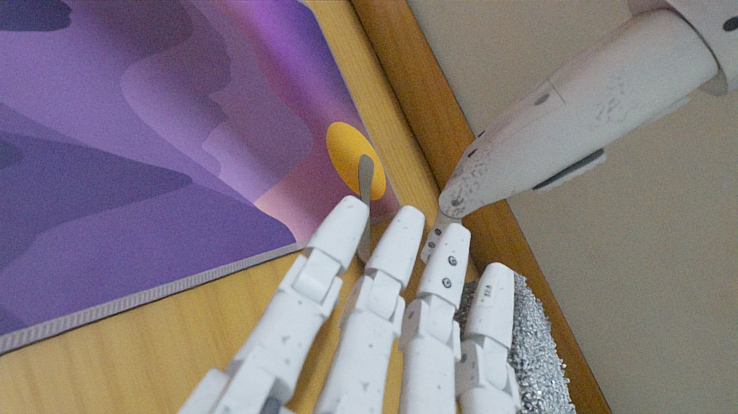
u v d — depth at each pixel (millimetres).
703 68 94
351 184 248
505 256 378
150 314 113
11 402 82
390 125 373
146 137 136
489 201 135
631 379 337
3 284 88
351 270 210
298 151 213
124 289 108
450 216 145
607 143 111
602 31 308
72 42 128
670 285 307
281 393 57
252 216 162
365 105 340
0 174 96
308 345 65
